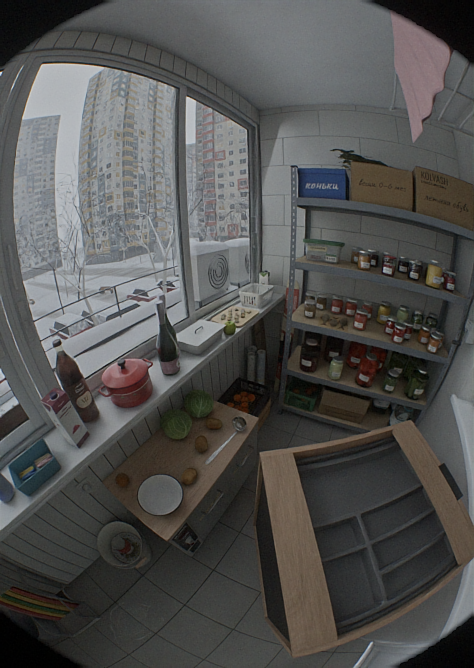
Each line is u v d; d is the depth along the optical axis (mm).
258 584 725
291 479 517
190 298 1226
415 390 1230
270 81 765
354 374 1603
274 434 1751
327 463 601
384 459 615
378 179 886
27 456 438
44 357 578
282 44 373
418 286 987
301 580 271
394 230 1222
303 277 1723
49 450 517
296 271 1759
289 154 1328
